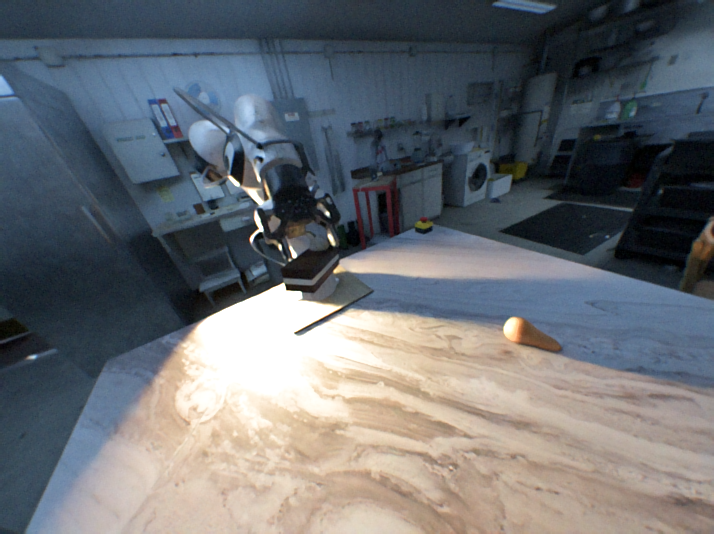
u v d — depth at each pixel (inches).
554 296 27.39
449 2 95.00
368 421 18.74
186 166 87.00
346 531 13.62
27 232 52.45
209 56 79.54
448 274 34.69
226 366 26.02
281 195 15.76
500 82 158.75
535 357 21.19
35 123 47.81
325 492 15.32
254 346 28.06
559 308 25.70
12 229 51.10
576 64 146.81
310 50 94.44
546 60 159.21
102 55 66.97
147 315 71.21
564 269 31.41
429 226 48.24
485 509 13.50
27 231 52.39
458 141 157.75
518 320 21.97
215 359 27.20
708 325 21.07
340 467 16.38
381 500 14.56
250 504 15.36
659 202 69.87
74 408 62.95
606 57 141.44
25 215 51.40
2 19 53.70
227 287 109.15
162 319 73.82
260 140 15.74
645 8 123.45
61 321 61.05
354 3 81.45
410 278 35.35
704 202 62.61
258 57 86.58
